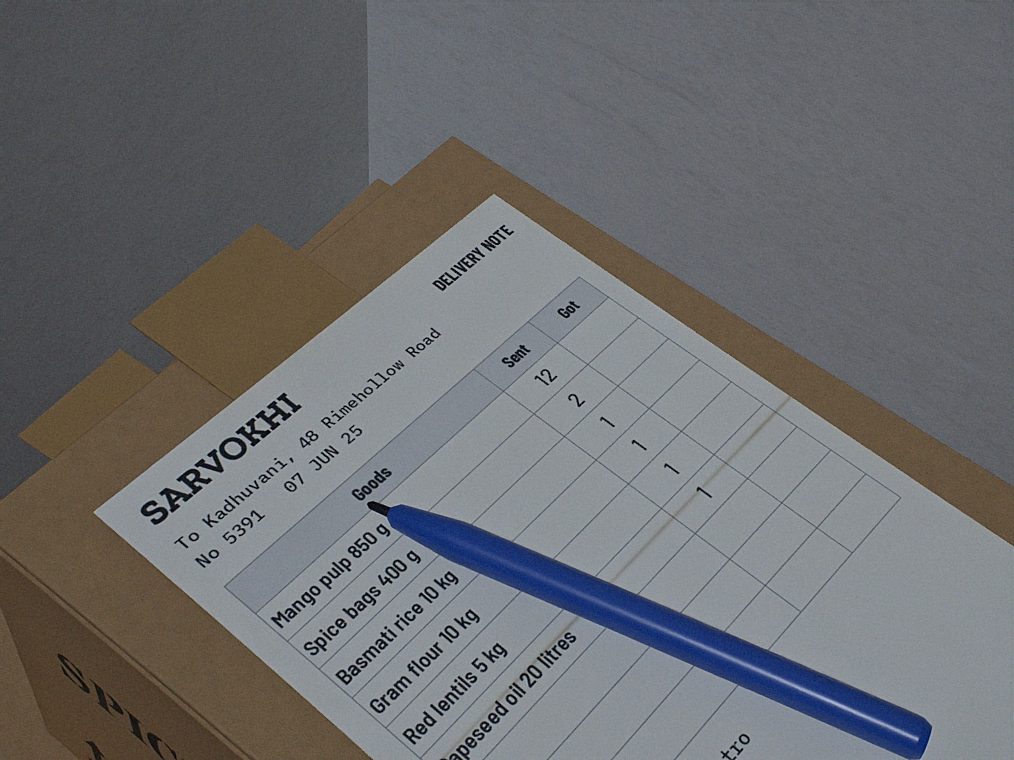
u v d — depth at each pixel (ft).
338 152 2.823
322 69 2.633
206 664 1.195
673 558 1.269
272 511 1.271
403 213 1.482
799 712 1.197
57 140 2.157
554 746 1.167
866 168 2.215
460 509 1.283
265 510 1.271
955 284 2.256
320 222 2.902
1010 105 2.011
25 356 2.353
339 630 1.212
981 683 1.223
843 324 2.445
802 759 1.175
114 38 2.148
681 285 1.451
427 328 1.393
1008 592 1.272
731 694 1.202
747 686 1.189
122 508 1.264
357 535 1.263
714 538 1.283
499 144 2.670
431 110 2.724
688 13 2.229
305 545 1.254
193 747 1.243
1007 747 1.193
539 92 2.524
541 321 1.407
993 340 2.282
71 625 1.254
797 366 1.403
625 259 1.466
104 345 2.512
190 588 1.225
